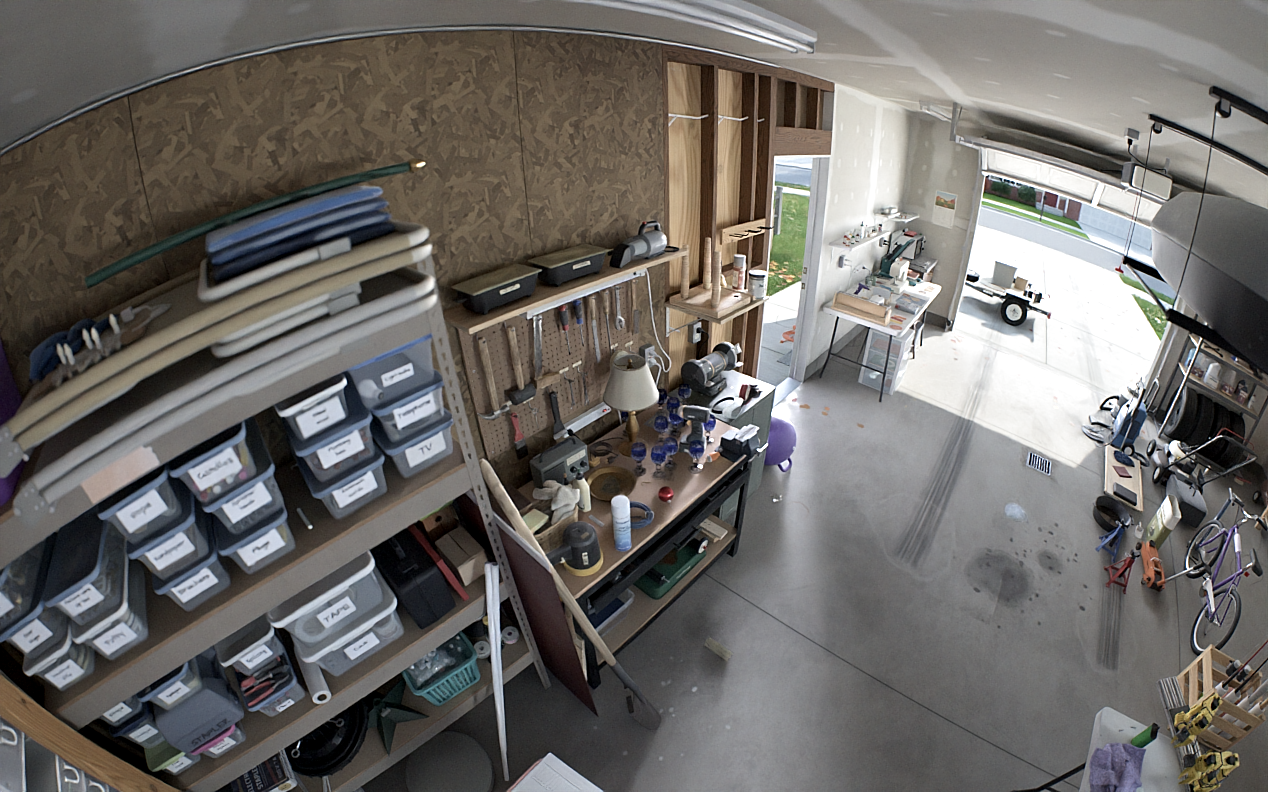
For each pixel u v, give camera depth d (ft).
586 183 5.966
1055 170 11.246
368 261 2.596
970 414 12.808
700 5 3.212
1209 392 9.002
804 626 7.753
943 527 9.305
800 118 9.622
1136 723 3.066
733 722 6.427
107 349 1.697
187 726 2.697
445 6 3.000
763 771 5.724
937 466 10.981
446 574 4.694
